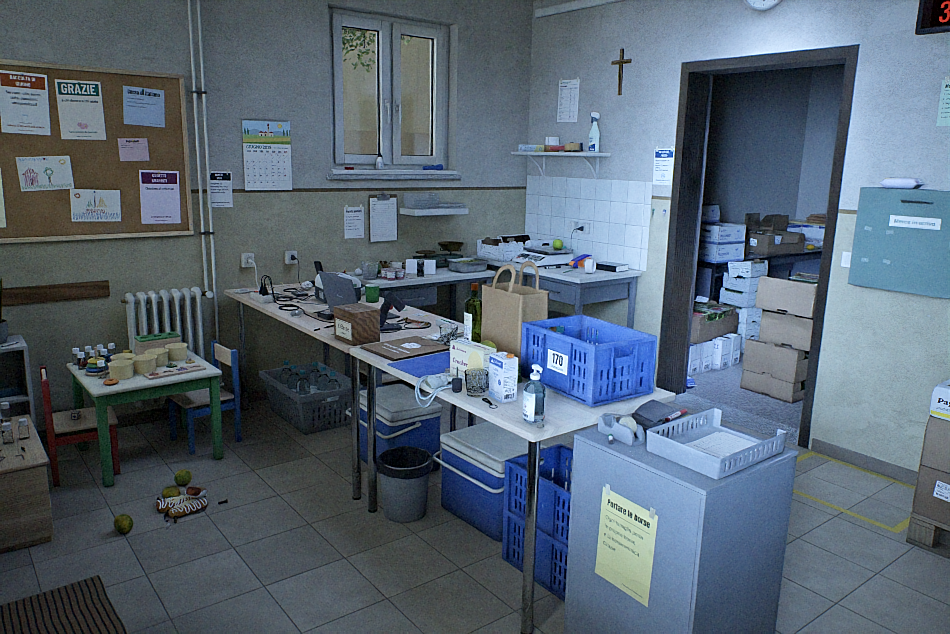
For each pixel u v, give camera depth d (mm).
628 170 4898
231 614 2514
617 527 2164
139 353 3846
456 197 5336
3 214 3624
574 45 5158
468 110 5260
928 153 3442
